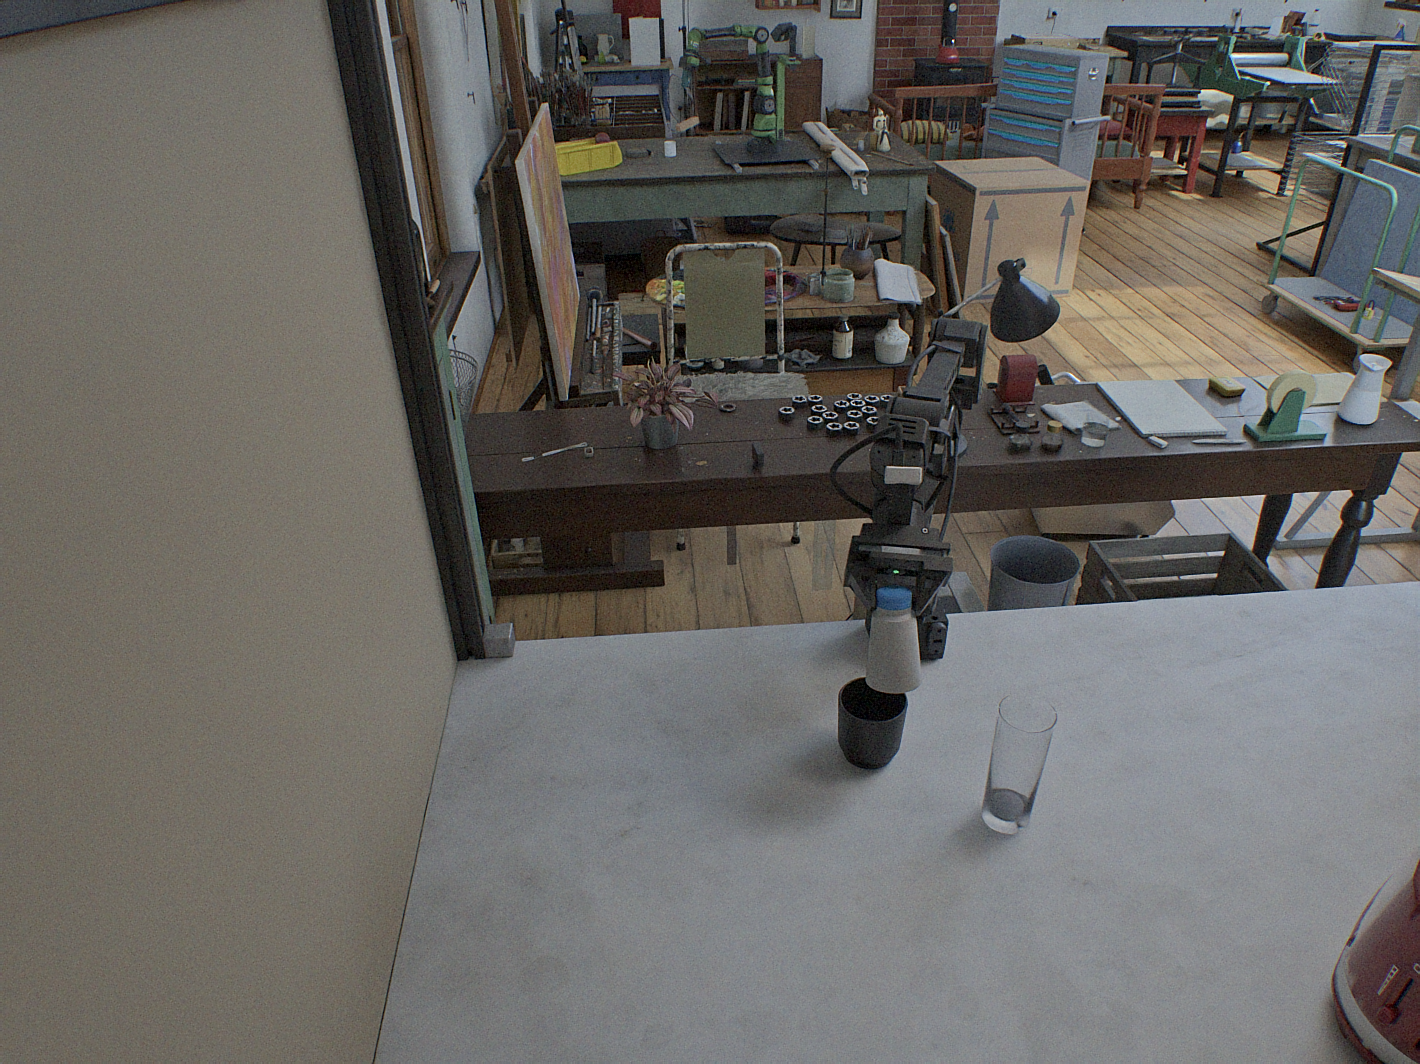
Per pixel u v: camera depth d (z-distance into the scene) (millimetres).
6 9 387
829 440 2283
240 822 661
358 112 998
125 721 526
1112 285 5351
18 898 425
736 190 4516
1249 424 2285
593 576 2986
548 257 2477
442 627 1315
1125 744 1232
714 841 1118
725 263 3131
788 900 1049
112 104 541
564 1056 905
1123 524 3138
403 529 1142
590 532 2214
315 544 845
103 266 527
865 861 1090
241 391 706
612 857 1102
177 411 607
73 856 469
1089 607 1476
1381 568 3031
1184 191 7083
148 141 582
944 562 1031
